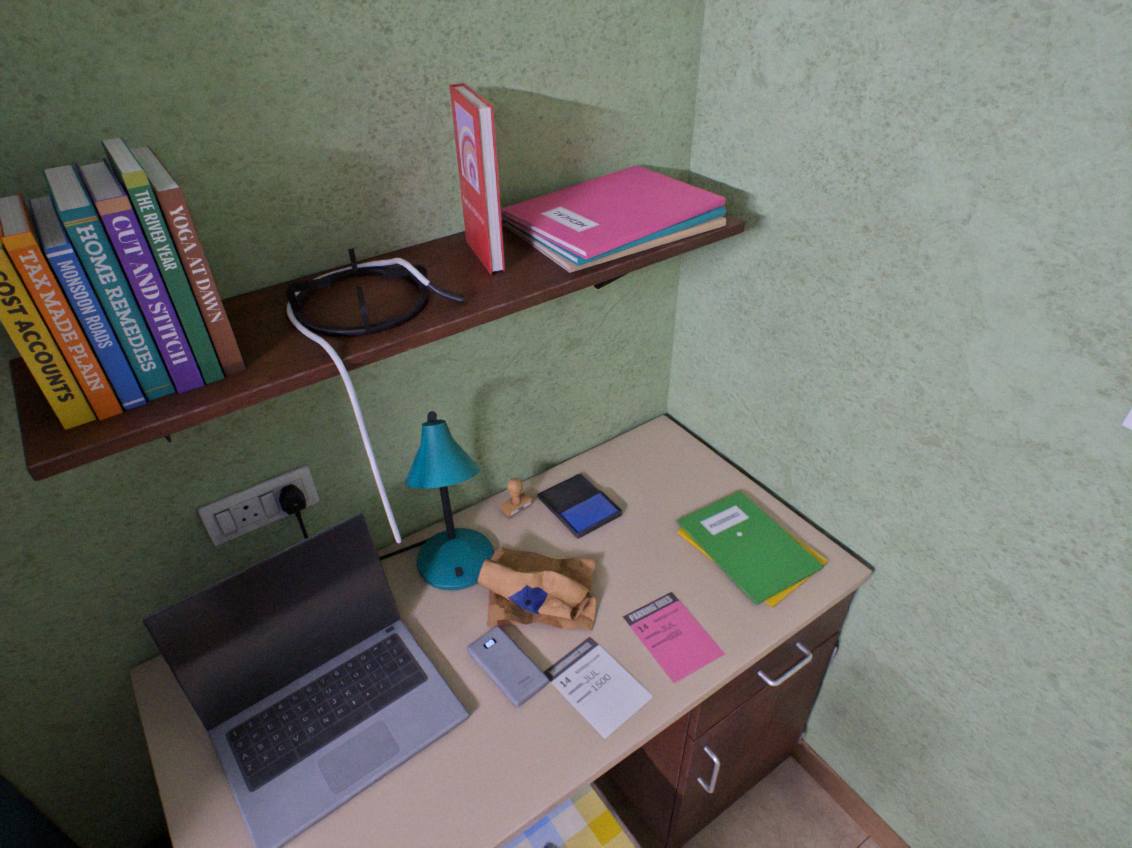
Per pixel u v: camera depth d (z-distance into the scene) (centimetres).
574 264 100.5
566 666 116.5
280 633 109.5
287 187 94.0
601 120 117.1
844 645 148.6
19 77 73.3
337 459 121.6
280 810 98.2
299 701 110.8
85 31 74.4
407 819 98.6
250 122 87.6
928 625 127.5
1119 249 82.2
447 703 110.2
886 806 157.3
